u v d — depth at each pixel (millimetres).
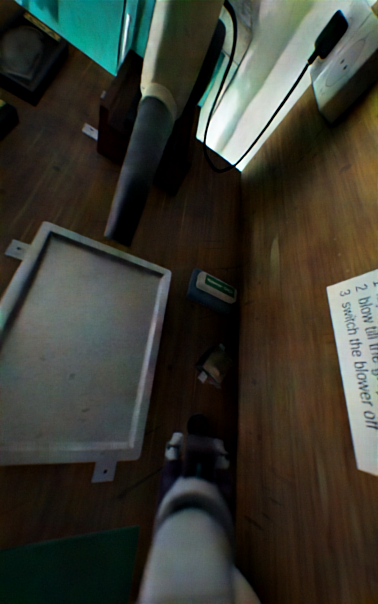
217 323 388
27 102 324
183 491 112
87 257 296
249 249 454
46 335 245
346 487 198
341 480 203
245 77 856
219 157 564
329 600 187
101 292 292
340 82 300
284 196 398
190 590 71
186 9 230
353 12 316
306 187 352
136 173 218
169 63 261
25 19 345
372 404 197
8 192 273
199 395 326
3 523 190
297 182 376
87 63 416
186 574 75
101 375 261
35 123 321
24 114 316
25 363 227
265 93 641
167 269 342
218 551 81
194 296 355
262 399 313
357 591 173
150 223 377
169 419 292
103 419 249
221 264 442
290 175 399
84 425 238
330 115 328
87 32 925
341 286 254
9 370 219
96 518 223
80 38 944
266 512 260
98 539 216
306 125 397
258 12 944
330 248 281
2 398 210
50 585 190
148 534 242
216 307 375
